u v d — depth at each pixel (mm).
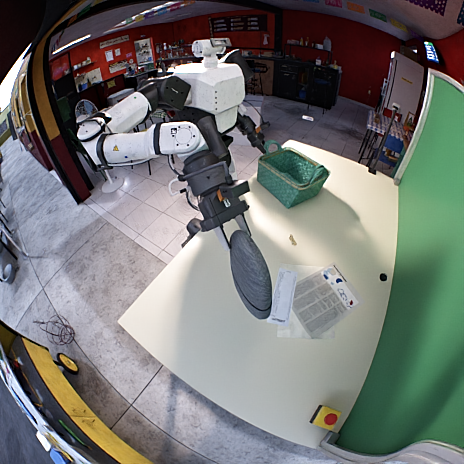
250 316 711
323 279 789
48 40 650
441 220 497
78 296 1529
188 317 711
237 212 466
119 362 1214
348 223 972
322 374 565
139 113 509
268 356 619
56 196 2475
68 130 1816
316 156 1369
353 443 294
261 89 4643
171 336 665
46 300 1469
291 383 556
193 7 3469
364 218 992
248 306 517
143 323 692
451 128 453
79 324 1368
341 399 499
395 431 186
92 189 2493
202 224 450
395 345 482
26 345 735
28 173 3177
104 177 2551
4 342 573
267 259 859
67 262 1753
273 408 507
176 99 570
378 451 157
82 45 3629
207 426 967
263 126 967
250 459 794
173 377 1178
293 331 668
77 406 688
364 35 3178
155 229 2001
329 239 914
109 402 1003
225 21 5005
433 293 411
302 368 585
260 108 2510
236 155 2816
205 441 892
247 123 971
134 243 1896
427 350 310
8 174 3513
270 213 1023
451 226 419
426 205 656
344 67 4338
